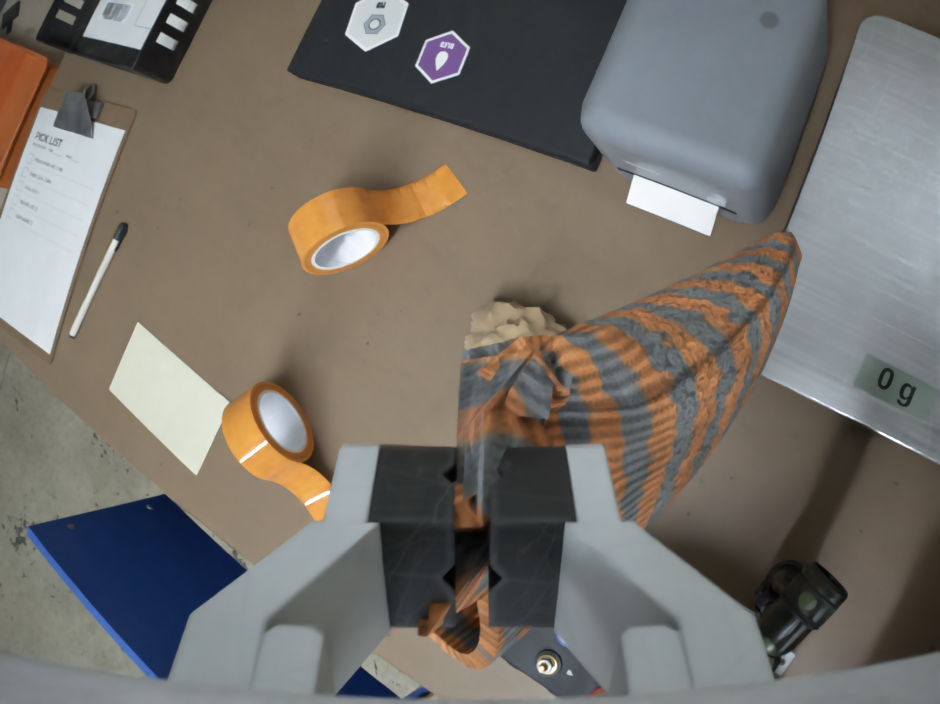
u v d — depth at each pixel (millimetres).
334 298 704
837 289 512
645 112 471
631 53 477
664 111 466
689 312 121
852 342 505
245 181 763
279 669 66
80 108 874
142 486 1770
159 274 800
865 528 506
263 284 739
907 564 489
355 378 687
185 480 759
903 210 495
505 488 92
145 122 840
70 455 1895
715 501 555
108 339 826
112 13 895
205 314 767
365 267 694
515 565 90
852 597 504
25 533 1965
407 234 680
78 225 866
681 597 74
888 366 492
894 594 491
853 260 509
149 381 791
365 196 647
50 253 886
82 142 883
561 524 87
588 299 610
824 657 506
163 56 798
